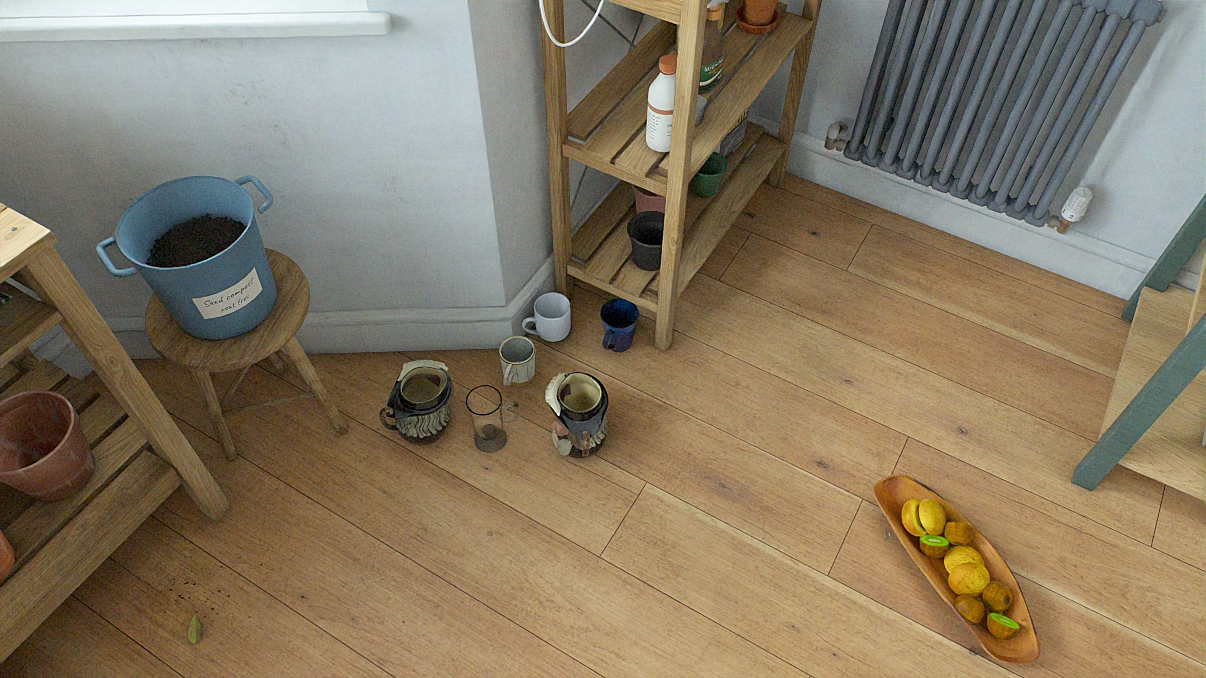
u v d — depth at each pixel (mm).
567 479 1902
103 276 1891
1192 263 2084
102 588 1746
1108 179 2050
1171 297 2071
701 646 1684
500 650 1677
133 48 1468
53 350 1954
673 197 1734
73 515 1603
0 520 1584
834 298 2220
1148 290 2084
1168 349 1977
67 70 1495
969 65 1922
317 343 2072
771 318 2179
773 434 1974
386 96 1563
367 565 1779
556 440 1933
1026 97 1902
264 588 1748
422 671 1652
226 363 1589
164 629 1697
